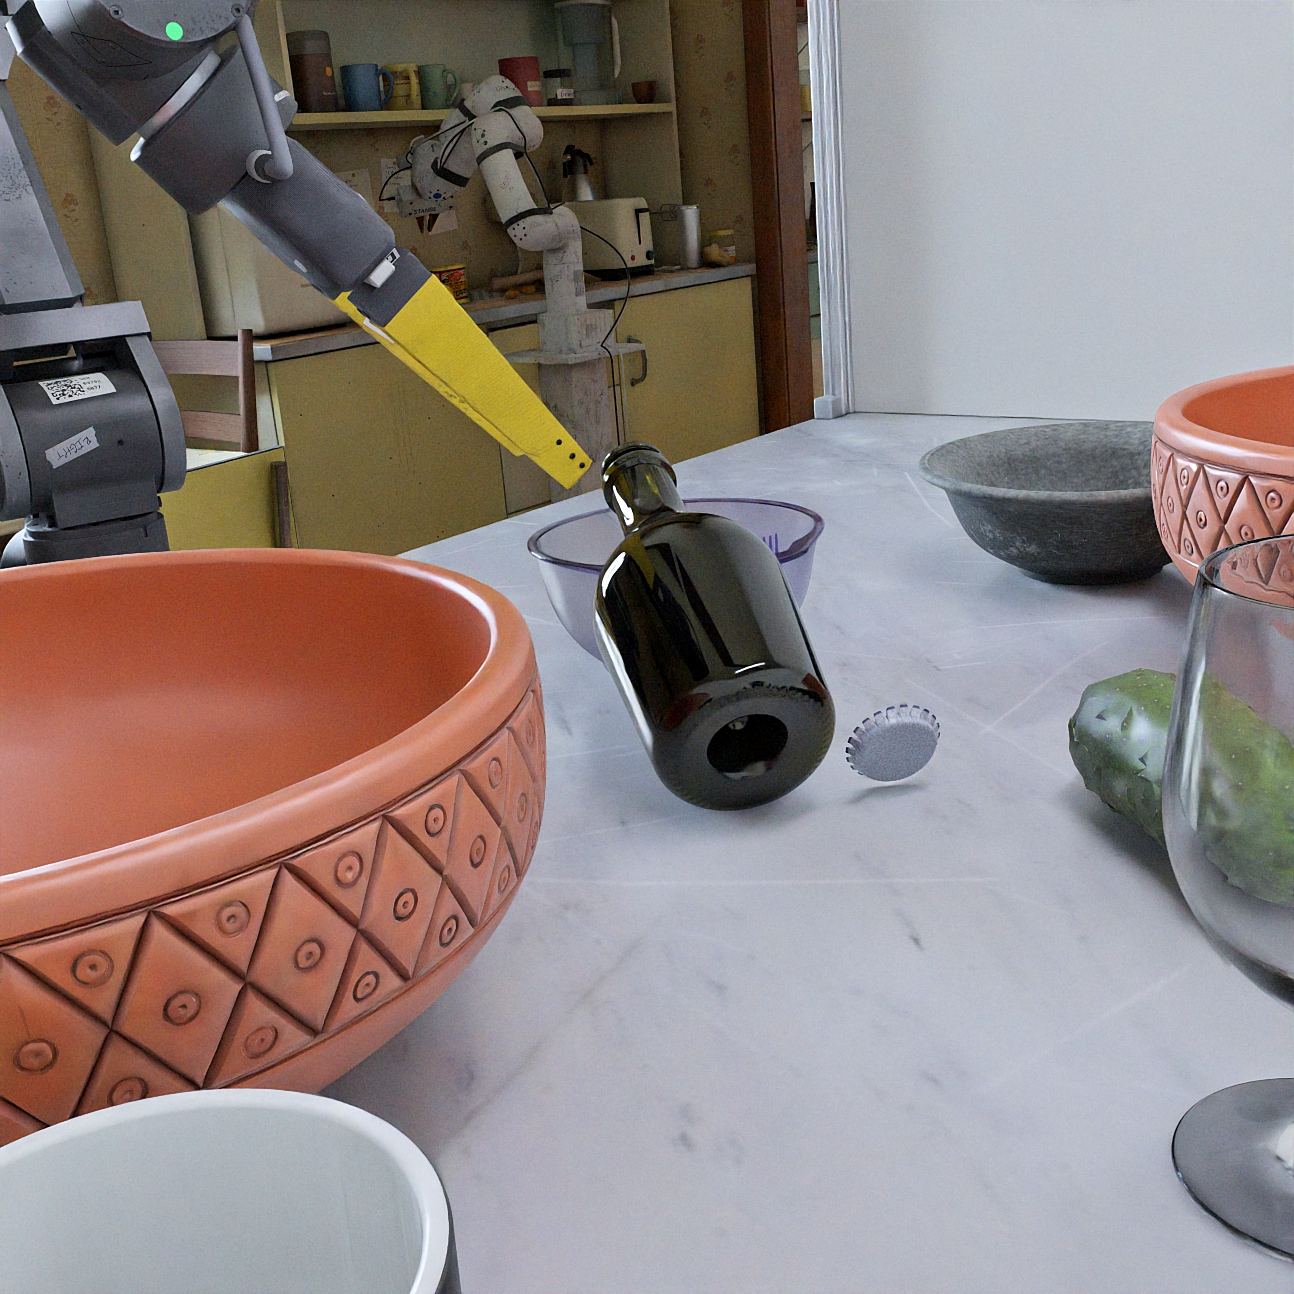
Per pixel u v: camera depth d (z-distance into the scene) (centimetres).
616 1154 36.1
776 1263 32.1
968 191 124.9
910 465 112.1
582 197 390.4
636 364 362.9
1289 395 70.3
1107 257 119.5
